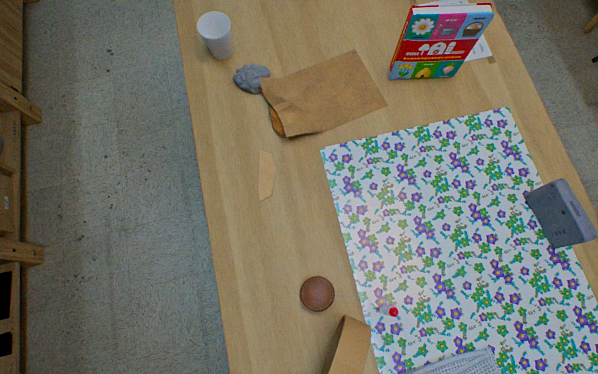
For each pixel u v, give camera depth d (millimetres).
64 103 1877
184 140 1805
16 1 1866
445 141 803
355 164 789
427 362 670
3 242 1436
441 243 735
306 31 899
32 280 1610
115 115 1852
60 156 1788
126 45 1981
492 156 790
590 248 730
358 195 768
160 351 1515
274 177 781
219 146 808
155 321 1551
